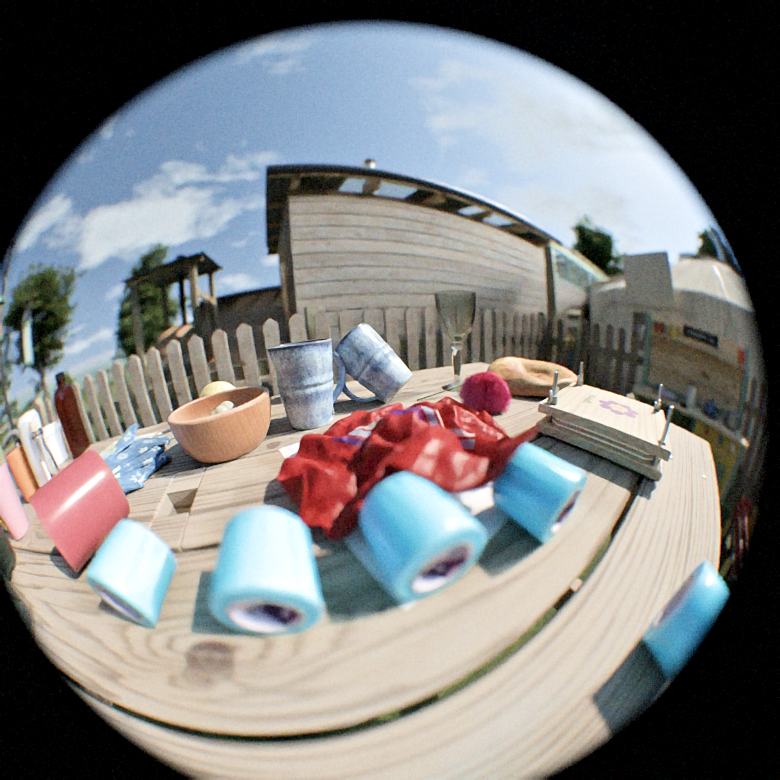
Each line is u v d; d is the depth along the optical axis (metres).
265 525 0.106
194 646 0.070
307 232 1.491
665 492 0.109
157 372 0.850
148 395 0.873
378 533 0.113
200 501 0.196
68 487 0.086
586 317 3.637
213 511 0.183
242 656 0.073
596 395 0.261
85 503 0.097
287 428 0.352
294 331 1.055
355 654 0.081
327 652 0.082
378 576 0.126
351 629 0.095
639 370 1.766
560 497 0.106
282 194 1.546
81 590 0.060
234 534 0.099
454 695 0.055
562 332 1.624
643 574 0.064
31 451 0.117
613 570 0.081
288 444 0.303
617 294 1.895
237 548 0.090
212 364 5.230
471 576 0.117
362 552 0.145
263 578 0.077
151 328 9.295
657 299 1.131
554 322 1.714
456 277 2.071
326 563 0.138
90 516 0.099
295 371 0.298
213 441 0.237
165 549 0.103
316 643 0.087
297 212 1.396
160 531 0.152
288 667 0.072
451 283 2.077
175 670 0.050
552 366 0.452
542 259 2.427
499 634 0.078
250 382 1.053
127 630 0.057
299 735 0.230
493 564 0.121
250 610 0.089
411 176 1.305
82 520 0.089
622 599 0.060
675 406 0.599
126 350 8.978
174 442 0.335
